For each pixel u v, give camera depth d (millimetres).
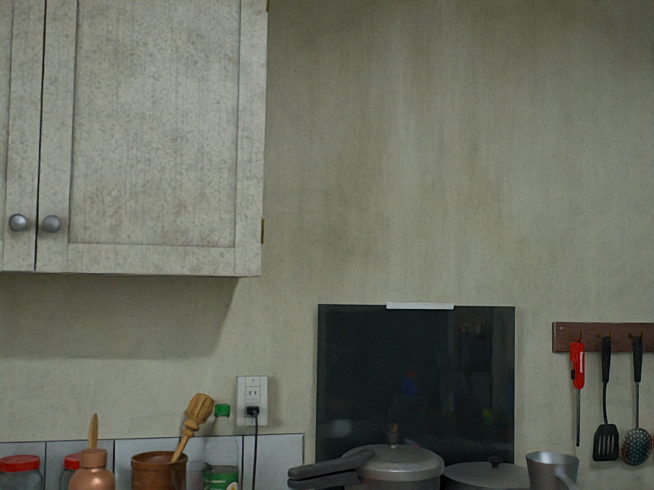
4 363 1684
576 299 2044
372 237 1910
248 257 1506
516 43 2037
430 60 1973
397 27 1955
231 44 1527
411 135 1950
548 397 2009
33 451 1679
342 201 1896
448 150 1973
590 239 2064
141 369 1756
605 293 2067
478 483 1650
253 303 1828
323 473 1540
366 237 1906
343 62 1914
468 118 1992
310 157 1881
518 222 2013
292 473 1508
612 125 2098
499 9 2030
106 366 1737
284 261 1852
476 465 1773
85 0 1461
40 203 1415
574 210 2056
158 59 1490
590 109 2083
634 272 2092
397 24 1955
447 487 1720
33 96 1421
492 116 2009
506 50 2029
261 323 1830
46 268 1412
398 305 1875
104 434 1729
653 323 2079
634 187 2106
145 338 1762
